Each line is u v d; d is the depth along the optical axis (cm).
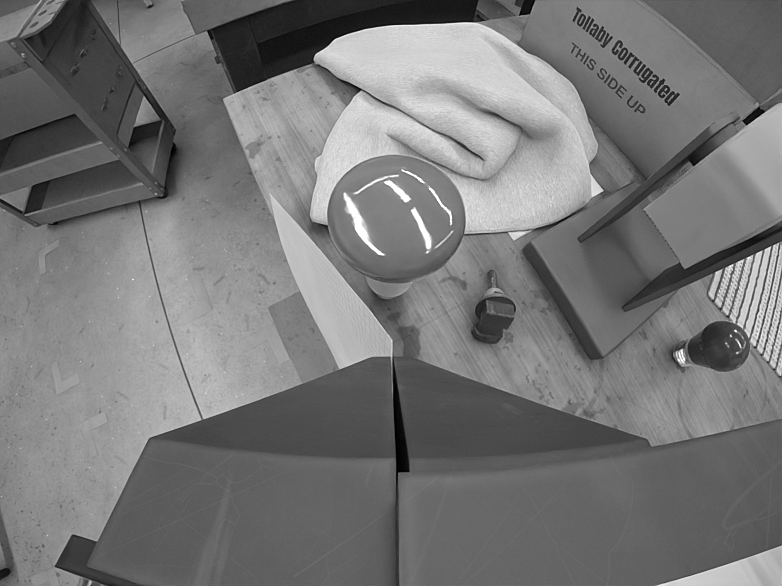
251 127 33.0
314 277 22.1
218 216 118.1
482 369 26.0
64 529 78.5
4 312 101.5
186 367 100.3
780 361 26.3
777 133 11.3
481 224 29.3
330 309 21.2
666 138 28.3
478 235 29.7
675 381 25.8
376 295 27.6
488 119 28.6
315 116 33.6
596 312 25.5
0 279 105.9
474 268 28.6
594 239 27.7
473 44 31.2
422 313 27.2
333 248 28.8
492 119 28.8
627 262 27.1
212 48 152.2
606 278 26.5
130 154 91.0
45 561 73.8
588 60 31.3
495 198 30.2
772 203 11.8
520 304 27.8
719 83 20.8
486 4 174.4
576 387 25.6
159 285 108.7
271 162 31.5
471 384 5.3
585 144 30.9
